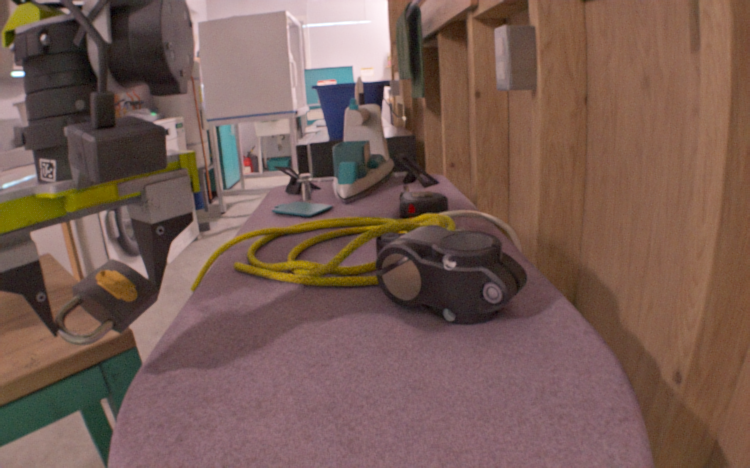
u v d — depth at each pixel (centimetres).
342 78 641.2
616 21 56.7
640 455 19.4
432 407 25.6
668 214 50.4
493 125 109.9
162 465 21.1
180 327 36.3
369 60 641.1
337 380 28.8
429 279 35.0
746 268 33.4
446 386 27.4
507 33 66.3
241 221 394.8
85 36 23.0
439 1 127.2
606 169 65.3
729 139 30.0
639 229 57.3
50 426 135.4
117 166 20.0
